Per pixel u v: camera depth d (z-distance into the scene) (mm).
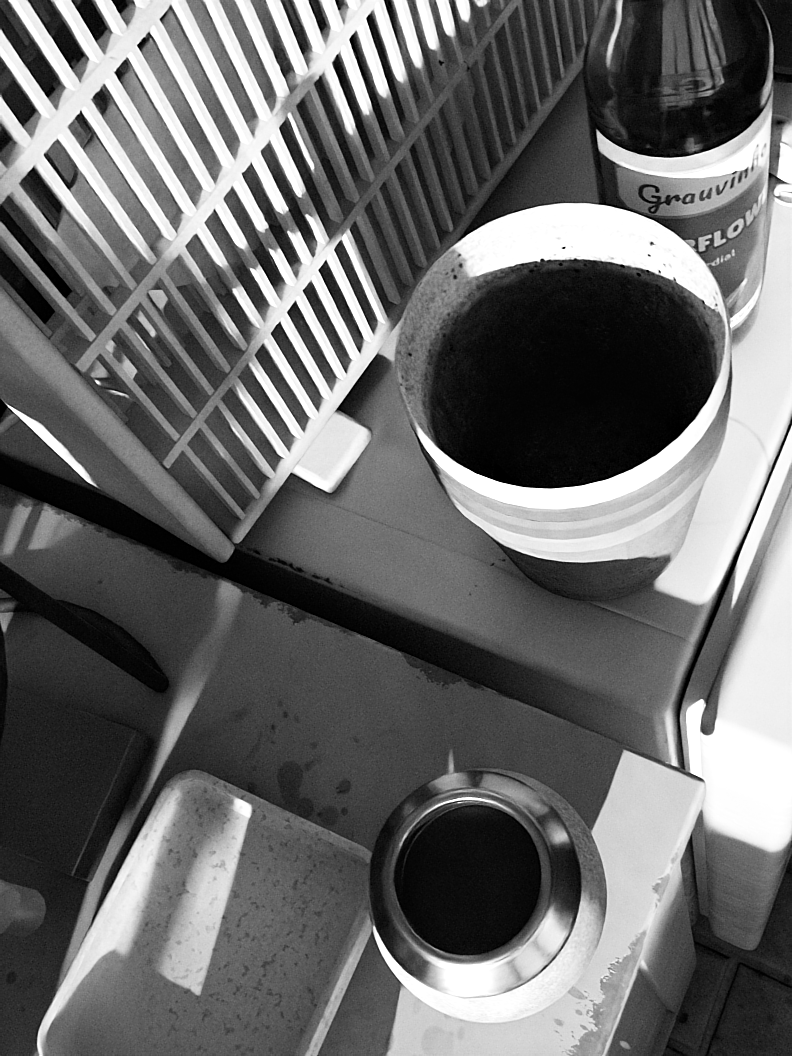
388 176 559
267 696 543
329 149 514
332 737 528
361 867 496
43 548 604
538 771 501
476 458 525
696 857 893
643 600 544
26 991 510
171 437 507
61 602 580
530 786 427
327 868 500
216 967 493
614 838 483
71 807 520
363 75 722
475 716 517
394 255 597
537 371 535
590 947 420
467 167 612
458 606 562
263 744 534
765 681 520
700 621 535
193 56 459
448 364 490
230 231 482
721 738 517
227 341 629
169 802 521
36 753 535
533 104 644
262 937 494
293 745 530
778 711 514
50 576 596
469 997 403
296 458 595
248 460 594
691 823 483
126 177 424
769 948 1238
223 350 627
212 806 522
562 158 661
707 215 482
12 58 359
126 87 425
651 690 525
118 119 430
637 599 545
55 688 569
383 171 548
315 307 625
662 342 495
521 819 413
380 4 494
